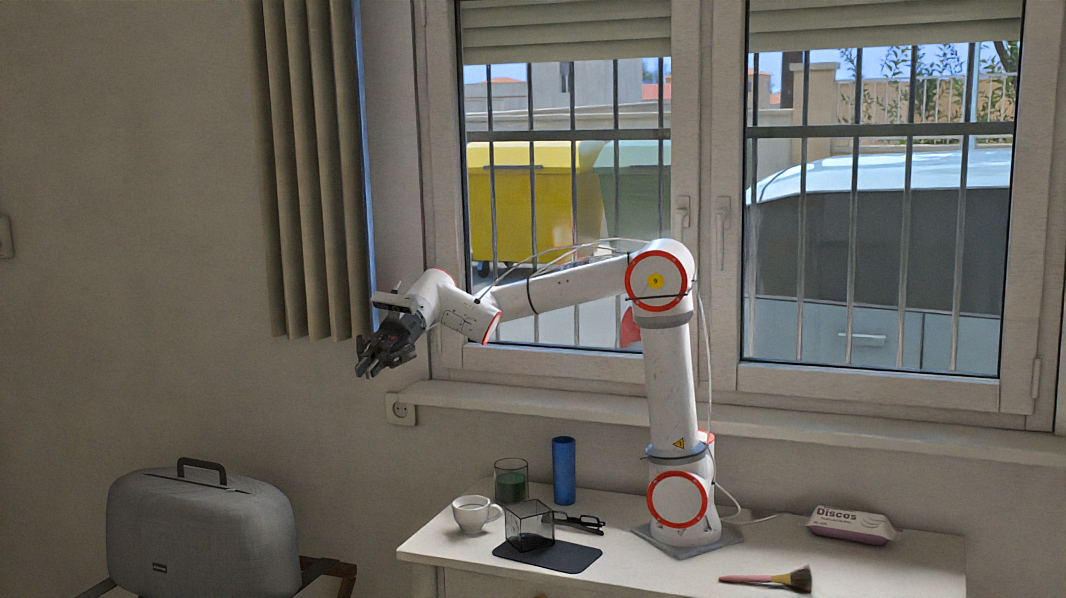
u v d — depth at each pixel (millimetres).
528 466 2543
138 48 2741
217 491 2507
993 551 2167
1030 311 2041
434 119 2444
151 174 2806
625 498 2409
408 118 2483
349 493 2764
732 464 2344
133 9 2722
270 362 2779
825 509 2164
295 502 2839
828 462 2261
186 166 2757
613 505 2370
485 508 2226
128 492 2540
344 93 2398
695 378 2325
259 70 2484
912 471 2197
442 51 2403
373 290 2497
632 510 2339
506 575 2079
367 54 2491
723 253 2203
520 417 2525
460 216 2493
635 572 2038
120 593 3158
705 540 2125
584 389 2457
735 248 2234
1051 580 2136
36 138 2933
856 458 2236
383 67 2482
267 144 2525
